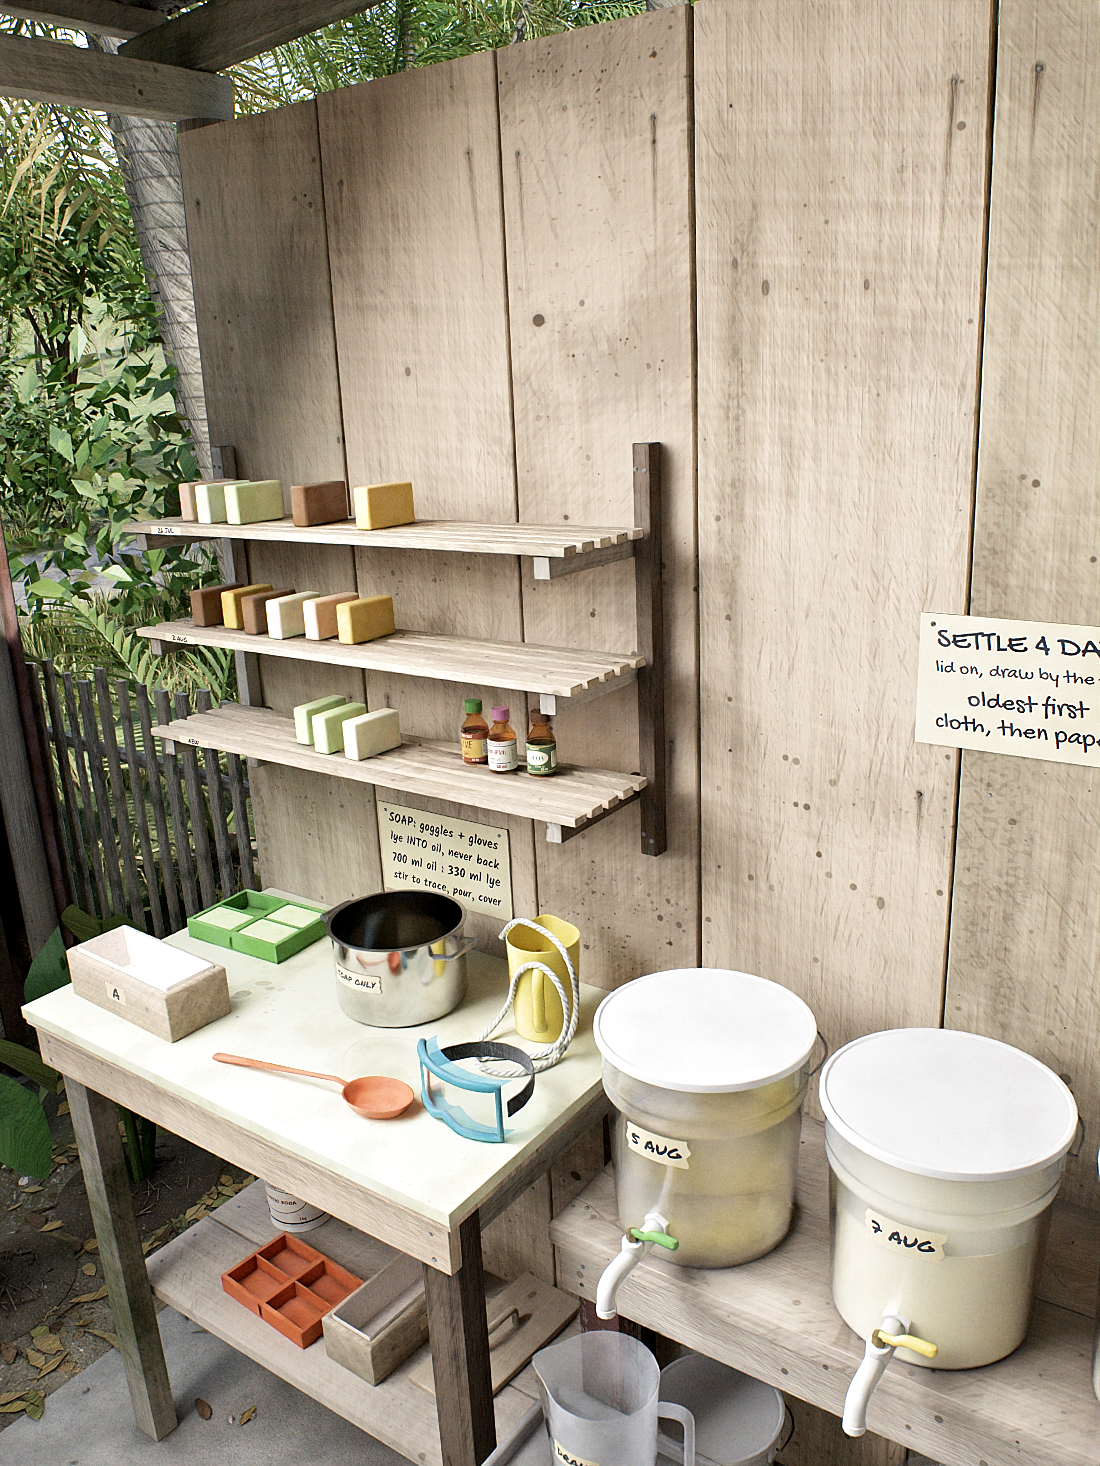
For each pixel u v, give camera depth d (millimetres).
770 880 1577
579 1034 1674
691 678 1567
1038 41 1136
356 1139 1459
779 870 1564
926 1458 1674
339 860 2084
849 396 1345
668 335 1455
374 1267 2023
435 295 1644
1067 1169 1433
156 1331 2008
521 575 1694
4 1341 2272
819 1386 1274
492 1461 1382
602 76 1413
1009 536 1281
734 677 1529
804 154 1301
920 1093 1232
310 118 1692
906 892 1465
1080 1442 1106
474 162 1550
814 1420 1782
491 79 1502
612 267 1474
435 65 1545
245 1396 2137
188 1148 2843
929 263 1255
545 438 1601
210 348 1938
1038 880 1362
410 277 1661
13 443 17401
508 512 1669
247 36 1789
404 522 1639
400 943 1884
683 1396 1646
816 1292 1318
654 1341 1881
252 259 1831
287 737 1847
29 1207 2672
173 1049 1676
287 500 1924
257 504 1752
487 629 1747
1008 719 1329
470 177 1560
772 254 1353
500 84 1497
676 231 1412
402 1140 1453
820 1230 1415
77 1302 2374
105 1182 1881
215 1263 2044
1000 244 1208
